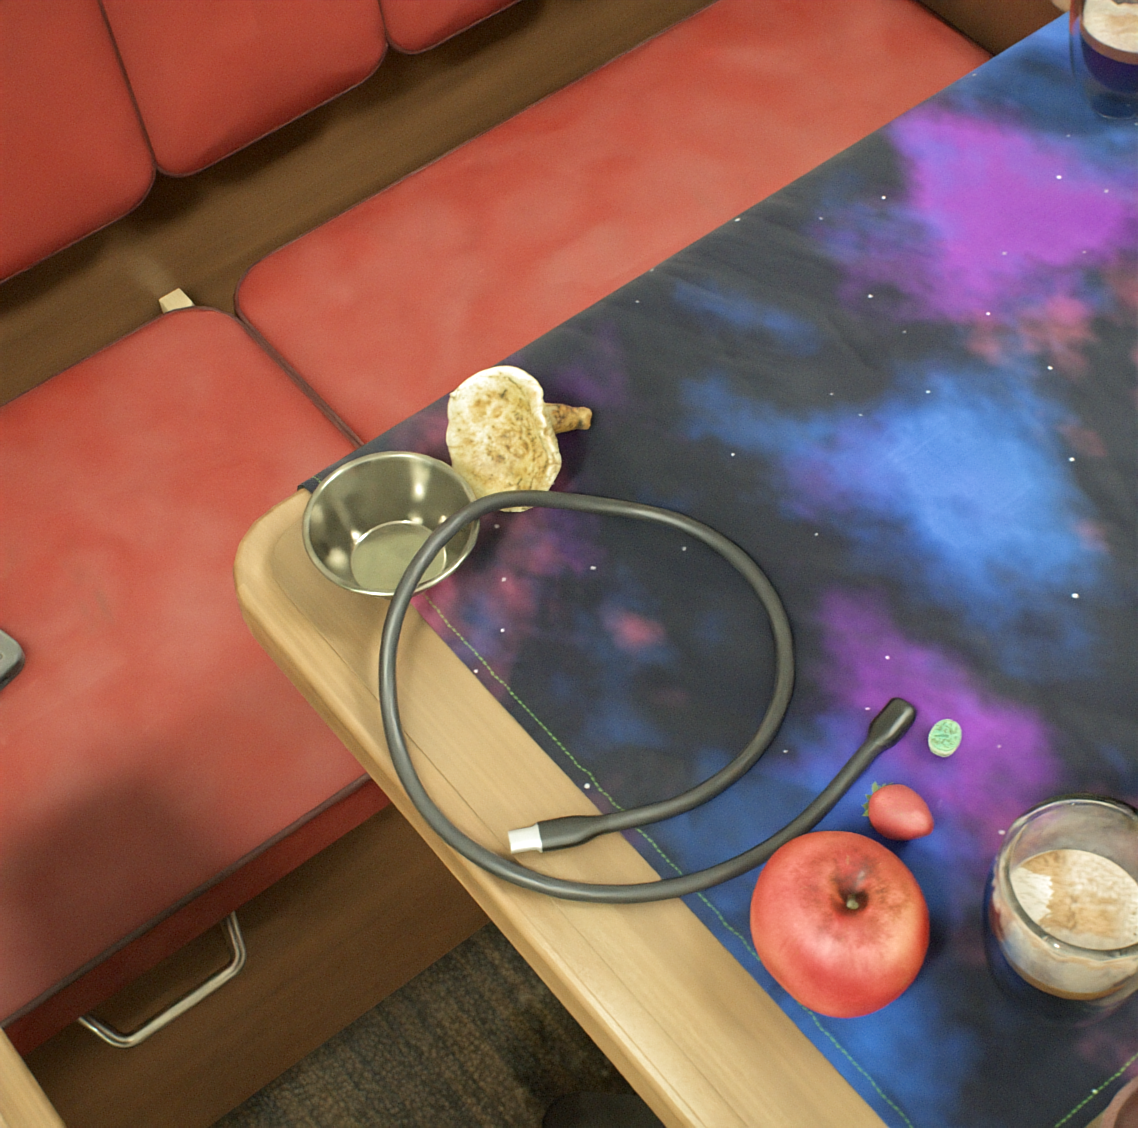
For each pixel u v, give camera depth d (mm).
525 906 815
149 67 1322
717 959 799
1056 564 899
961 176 1038
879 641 879
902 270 1002
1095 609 885
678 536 914
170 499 1293
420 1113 1539
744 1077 771
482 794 844
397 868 1369
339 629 893
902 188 1034
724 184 1434
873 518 917
